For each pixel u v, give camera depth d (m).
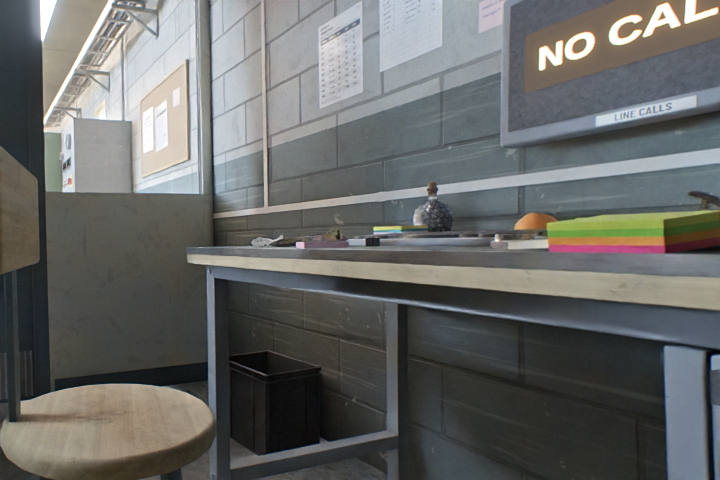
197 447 0.639
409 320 1.417
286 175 1.960
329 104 1.709
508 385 1.159
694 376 0.393
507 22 1.047
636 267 0.393
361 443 1.336
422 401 1.383
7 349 0.713
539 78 0.990
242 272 1.045
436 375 1.338
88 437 0.654
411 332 1.412
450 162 1.281
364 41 1.549
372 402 1.560
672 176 0.892
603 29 0.896
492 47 1.174
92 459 0.589
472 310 0.559
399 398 1.379
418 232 0.939
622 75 0.873
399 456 1.383
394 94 1.445
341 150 1.661
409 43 1.390
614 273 0.406
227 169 2.416
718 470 0.385
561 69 0.955
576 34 0.933
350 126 1.618
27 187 0.761
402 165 1.425
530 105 1.006
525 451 1.130
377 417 1.542
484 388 1.213
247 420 1.709
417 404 1.399
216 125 2.511
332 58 1.687
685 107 0.804
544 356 1.085
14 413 0.716
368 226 1.556
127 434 0.662
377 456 1.546
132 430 0.675
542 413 1.094
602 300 0.447
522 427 1.134
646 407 0.934
